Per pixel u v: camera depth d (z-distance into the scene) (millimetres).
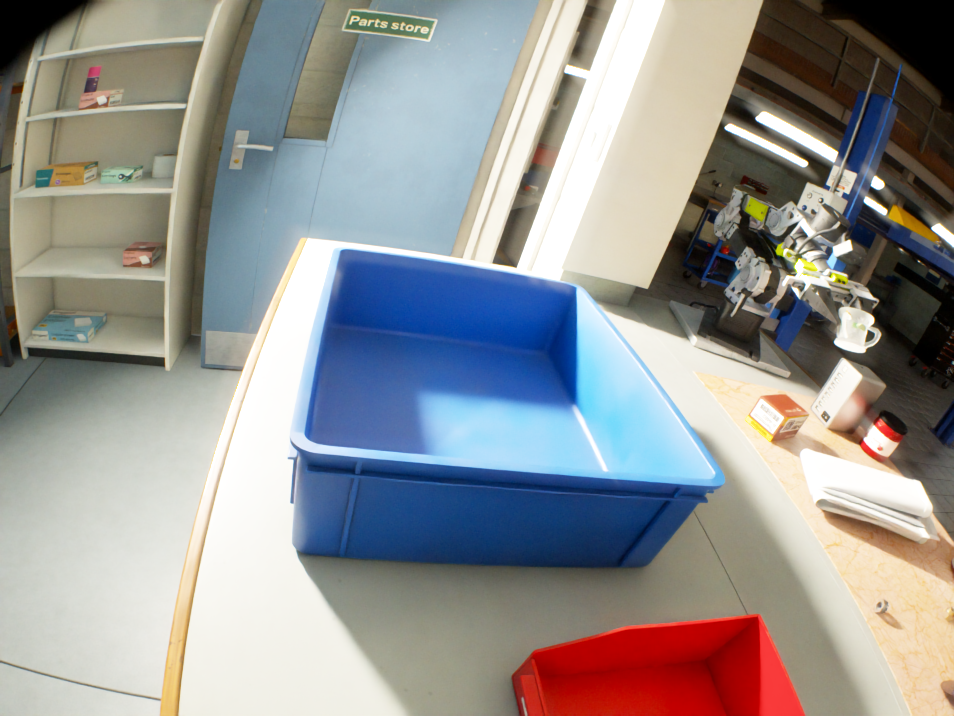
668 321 1028
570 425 620
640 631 321
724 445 680
